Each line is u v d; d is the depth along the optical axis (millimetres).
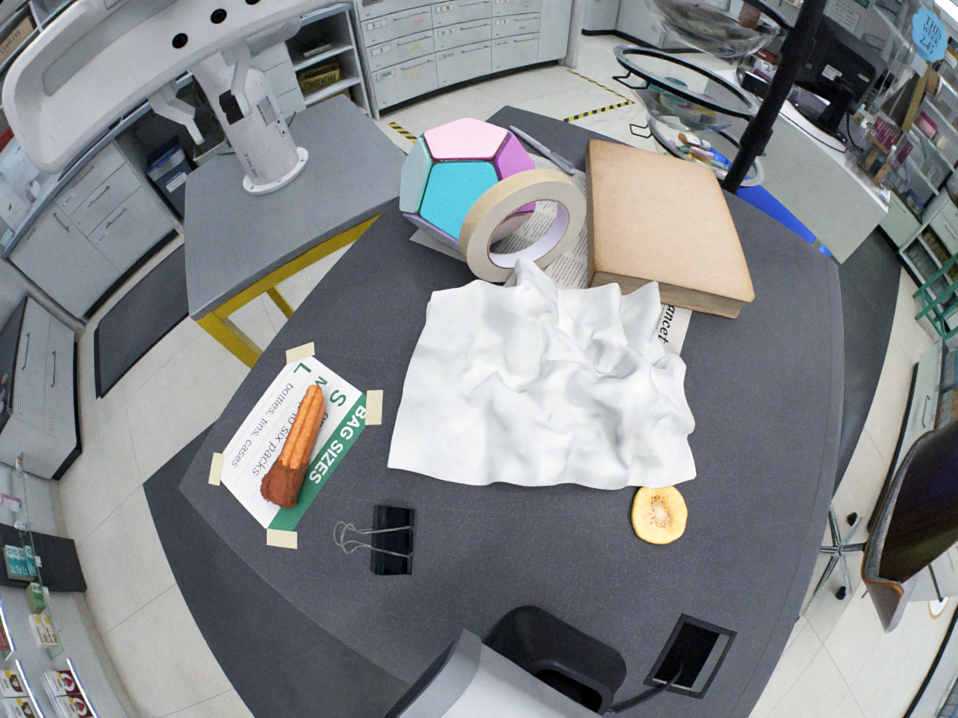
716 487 275
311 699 894
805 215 718
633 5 2693
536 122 486
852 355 1430
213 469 283
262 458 289
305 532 265
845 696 681
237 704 836
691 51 3194
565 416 280
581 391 269
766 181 769
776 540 251
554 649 198
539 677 179
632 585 247
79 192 1033
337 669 958
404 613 242
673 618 233
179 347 1477
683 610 235
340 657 979
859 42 343
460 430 294
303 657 967
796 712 729
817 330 340
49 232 986
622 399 252
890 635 757
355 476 285
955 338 1007
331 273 368
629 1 2681
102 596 925
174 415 1333
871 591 500
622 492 278
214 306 424
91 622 827
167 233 1725
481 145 278
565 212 302
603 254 330
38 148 59
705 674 213
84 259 1305
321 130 573
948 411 838
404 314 346
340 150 536
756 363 322
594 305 323
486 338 311
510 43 2155
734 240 345
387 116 2207
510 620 227
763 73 708
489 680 94
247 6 90
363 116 584
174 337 1502
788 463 279
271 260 437
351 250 380
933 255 1416
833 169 563
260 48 317
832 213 637
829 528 1086
